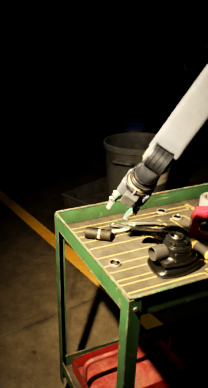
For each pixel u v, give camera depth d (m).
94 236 1.072
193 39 5.744
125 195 0.806
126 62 5.544
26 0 8.317
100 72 7.984
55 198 3.493
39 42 8.828
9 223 3.044
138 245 1.051
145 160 0.726
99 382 1.373
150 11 6.356
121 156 2.379
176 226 1.148
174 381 1.336
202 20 5.531
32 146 5.248
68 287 2.230
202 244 0.990
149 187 0.787
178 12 5.866
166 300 0.804
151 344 1.534
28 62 8.232
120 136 2.715
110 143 2.668
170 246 0.898
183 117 0.683
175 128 0.693
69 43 8.744
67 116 6.973
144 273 0.925
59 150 5.010
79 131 6.005
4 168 4.376
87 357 1.434
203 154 4.620
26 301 2.124
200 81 0.660
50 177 4.034
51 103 6.962
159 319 1.952
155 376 1.389
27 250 2.641
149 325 1.913
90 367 1.437
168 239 0.908
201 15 5.526
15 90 8.814
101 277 0.887
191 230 1.065
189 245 0.901
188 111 0.678
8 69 8.682
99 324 1.933
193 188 1.315
